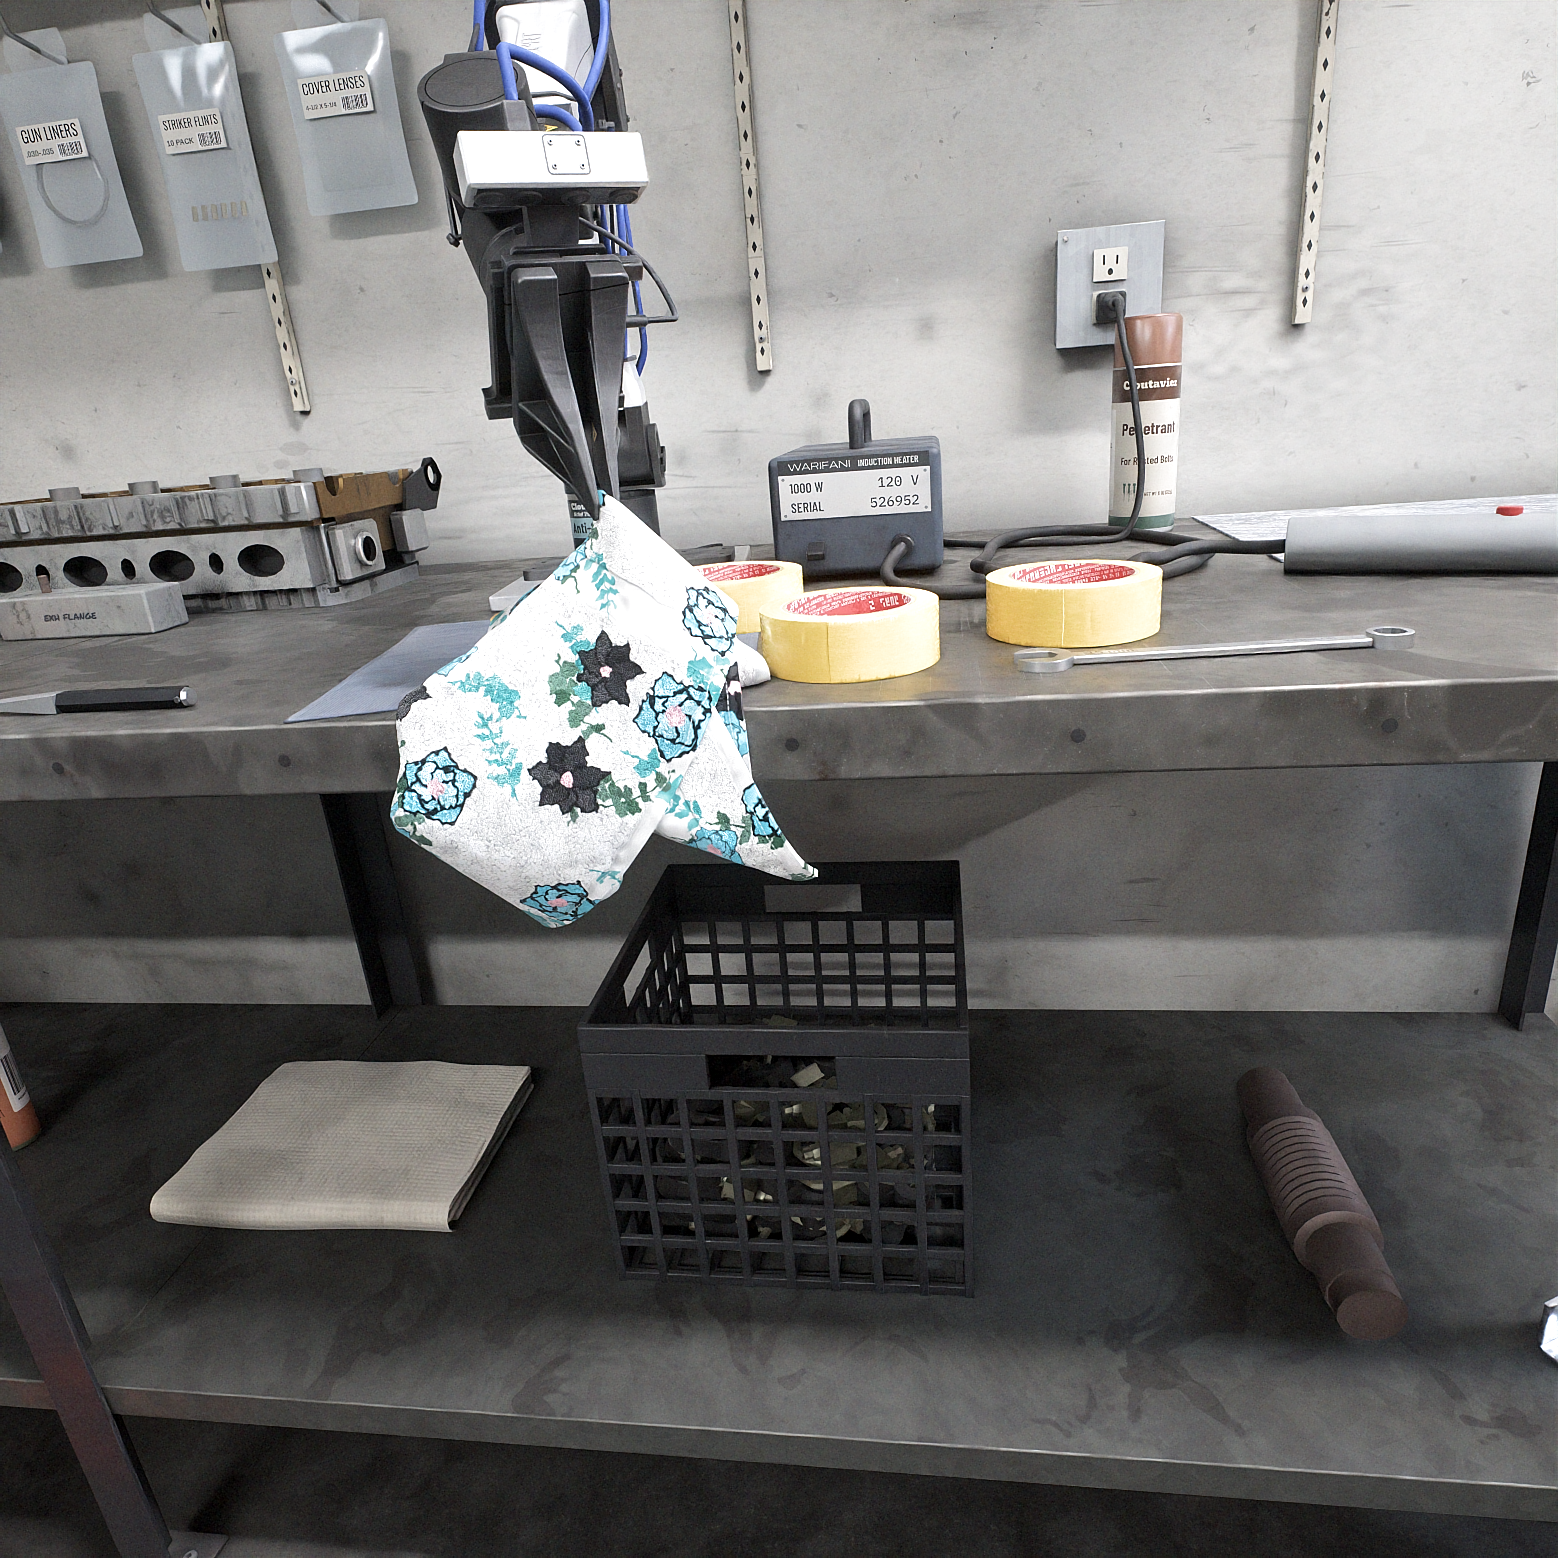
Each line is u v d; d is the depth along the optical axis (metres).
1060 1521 0.999
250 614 1.013
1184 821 1.287
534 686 0.548
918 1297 0.930
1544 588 0.682
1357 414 1.103
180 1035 1.447
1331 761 0.530
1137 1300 0.909
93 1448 0.931
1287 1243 0.955
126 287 1.229
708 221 1.121
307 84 1.079
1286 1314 0.884
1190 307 1.089
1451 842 1.251
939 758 0.557
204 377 1.255
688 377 1.180
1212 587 0.770
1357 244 1.050
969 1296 0.924
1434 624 0.614
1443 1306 0.879
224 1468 1.119
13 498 1.344
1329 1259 0.864
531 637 0.551
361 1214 1.048
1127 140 1.044
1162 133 1.038
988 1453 0.794
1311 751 0.529
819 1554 0.988
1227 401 1.116
